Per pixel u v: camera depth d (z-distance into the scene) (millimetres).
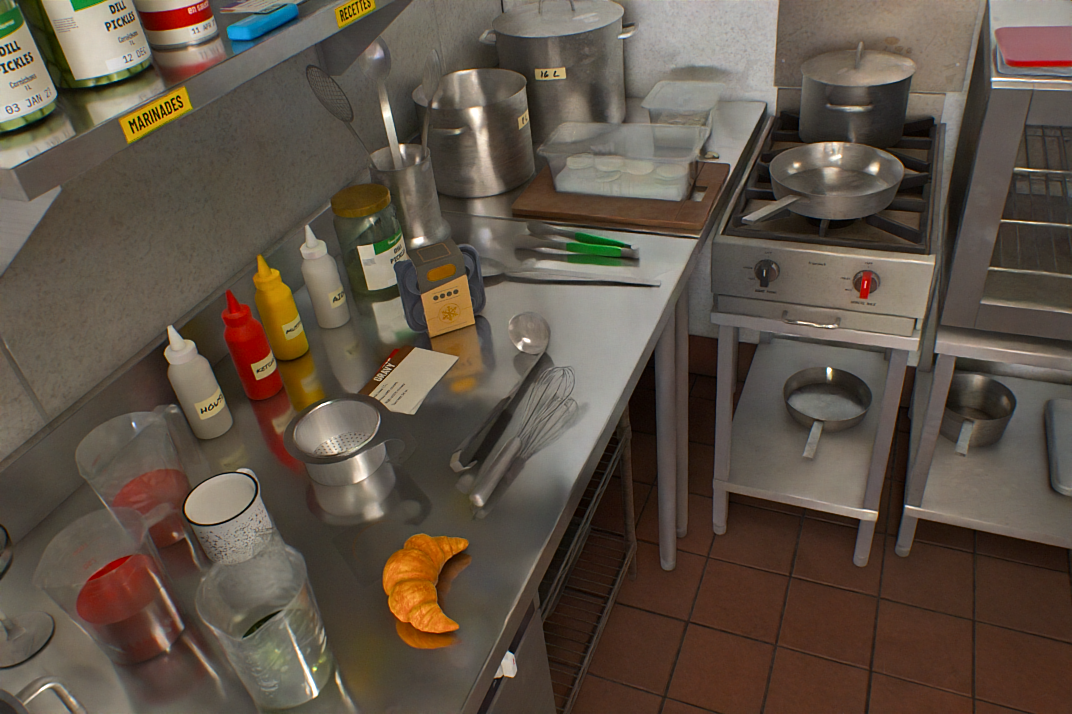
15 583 1059
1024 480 1960
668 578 2062
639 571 2088
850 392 2233
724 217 1706
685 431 1941
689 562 2095
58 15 891
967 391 2152
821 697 1776
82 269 1173
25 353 1113
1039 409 2143
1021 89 1344
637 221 1641
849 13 1906
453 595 973
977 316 1595
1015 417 2129
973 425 2010
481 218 1737
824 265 1573
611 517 2240
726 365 1826
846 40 1942
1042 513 1878
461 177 1790
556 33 1862
